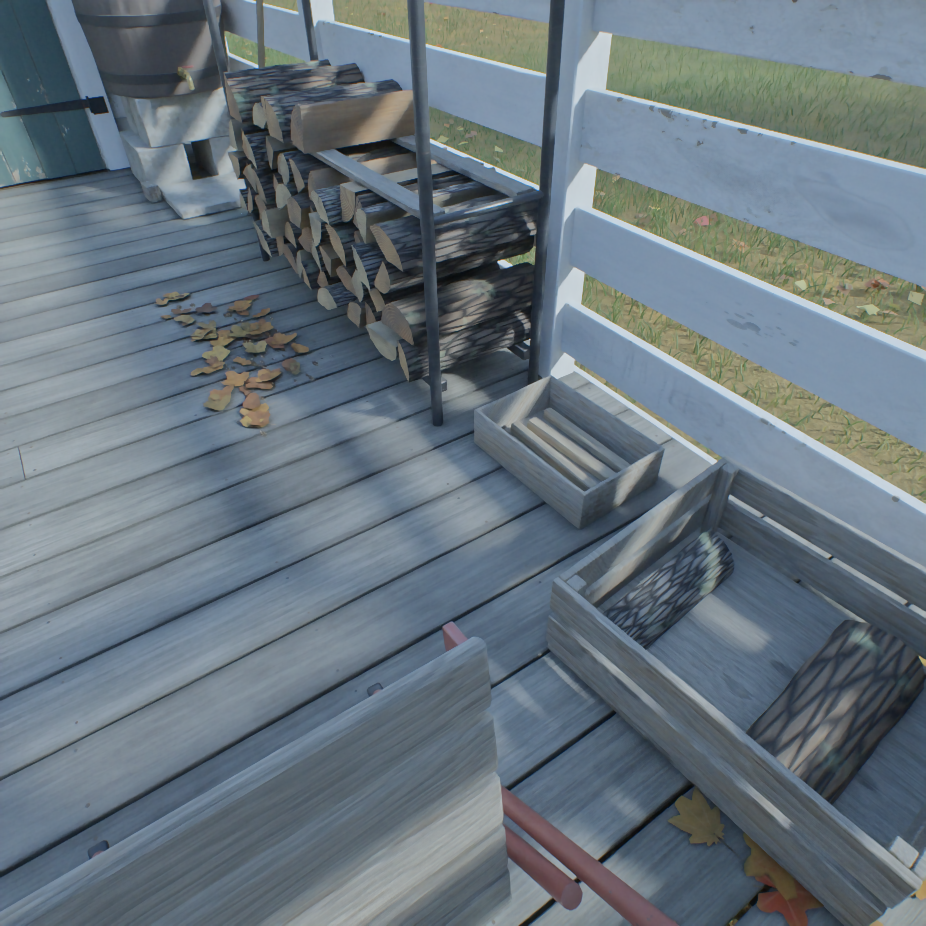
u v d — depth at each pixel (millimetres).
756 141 1044
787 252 3454
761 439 1258
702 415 1364
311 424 1617
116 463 1515
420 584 1233
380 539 1322
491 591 1217
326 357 1855
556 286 1565
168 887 319
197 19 2593
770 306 1135
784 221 1055
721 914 826
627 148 1266
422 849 444
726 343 1244
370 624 1166
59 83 2906
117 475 1483
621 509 1377
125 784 959
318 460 1512
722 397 1300
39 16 2751
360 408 1665
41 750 1000
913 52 828
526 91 1442
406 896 473
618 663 948
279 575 1254
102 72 2686
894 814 899
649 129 1207
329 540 1321
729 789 867
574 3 1206
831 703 941
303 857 371
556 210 1462
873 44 861
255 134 1858
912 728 991
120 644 1149
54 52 2840
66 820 923
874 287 3218
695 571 1153
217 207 2724
